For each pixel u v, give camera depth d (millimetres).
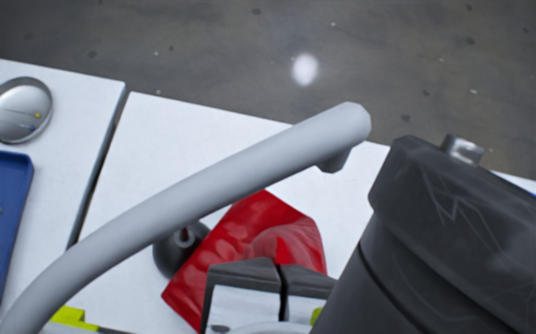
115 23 1710
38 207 501
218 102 1612
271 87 1652
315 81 1678
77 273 72
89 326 160
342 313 50
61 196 509
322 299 177
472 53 1803
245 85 1647
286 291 182
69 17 1707
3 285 453
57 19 1700
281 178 70
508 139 1660
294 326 143
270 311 169
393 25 1816
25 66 570
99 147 537
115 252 71
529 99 1744
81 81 568
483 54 1807
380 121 1638
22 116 540
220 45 1705
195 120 559
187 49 1687
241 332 142
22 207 486
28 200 503
